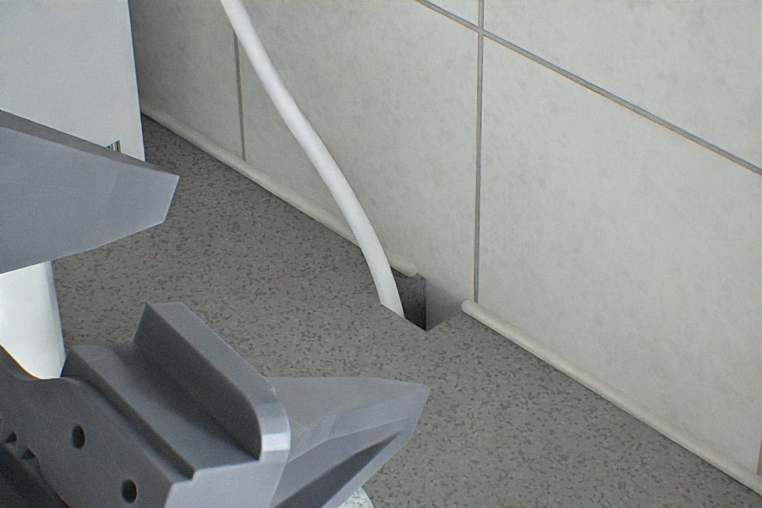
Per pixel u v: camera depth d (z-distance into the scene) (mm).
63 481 260
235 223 912
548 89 760
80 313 864
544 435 798
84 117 892
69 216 369
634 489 773
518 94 774
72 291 876
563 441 795
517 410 810
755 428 760
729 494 770
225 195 929
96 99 893
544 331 831
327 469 324
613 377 811
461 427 803
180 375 264
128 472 251
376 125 852
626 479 778
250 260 891
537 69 759
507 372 828
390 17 811
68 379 259
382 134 852
